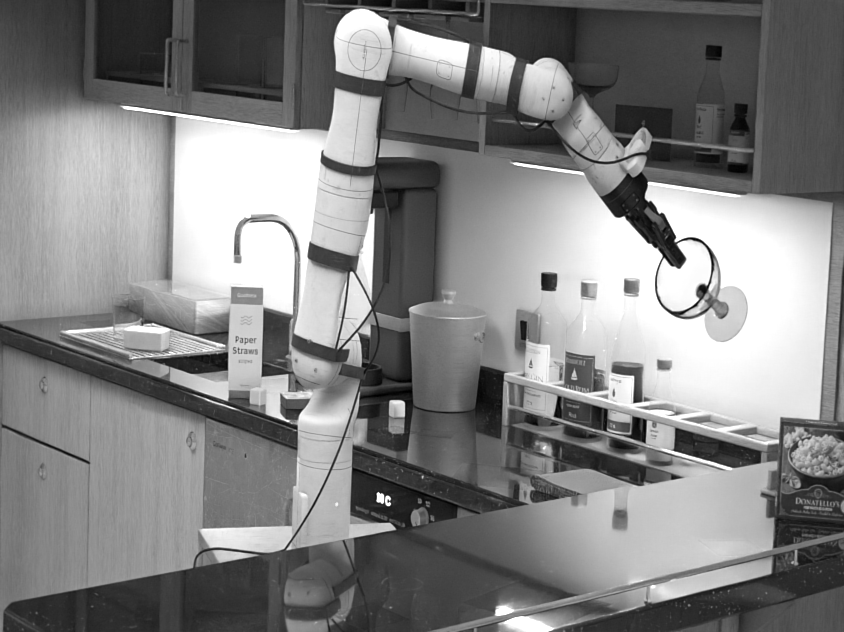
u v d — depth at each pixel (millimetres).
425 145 4331
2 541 4891
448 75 2978
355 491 3736
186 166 5095
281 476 3926
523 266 4099
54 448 4679
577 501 3006
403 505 3623
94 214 5020
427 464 3593
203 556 3183
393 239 4242
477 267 4213
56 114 4910
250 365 4084
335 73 2935
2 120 4806
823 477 2953
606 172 3027
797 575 2704
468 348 4053
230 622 2328
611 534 2824
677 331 3765
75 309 5013
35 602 2362
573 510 2949
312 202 4670
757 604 2647
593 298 3832
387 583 2522
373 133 2960
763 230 3586
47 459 4689
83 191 4990
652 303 3813
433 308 4062
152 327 4865
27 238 4892
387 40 2930
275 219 4483
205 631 2290
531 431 3929
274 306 4813
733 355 3656
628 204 3046
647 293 3822
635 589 2558
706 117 3496
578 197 3960
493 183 4160
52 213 4934
